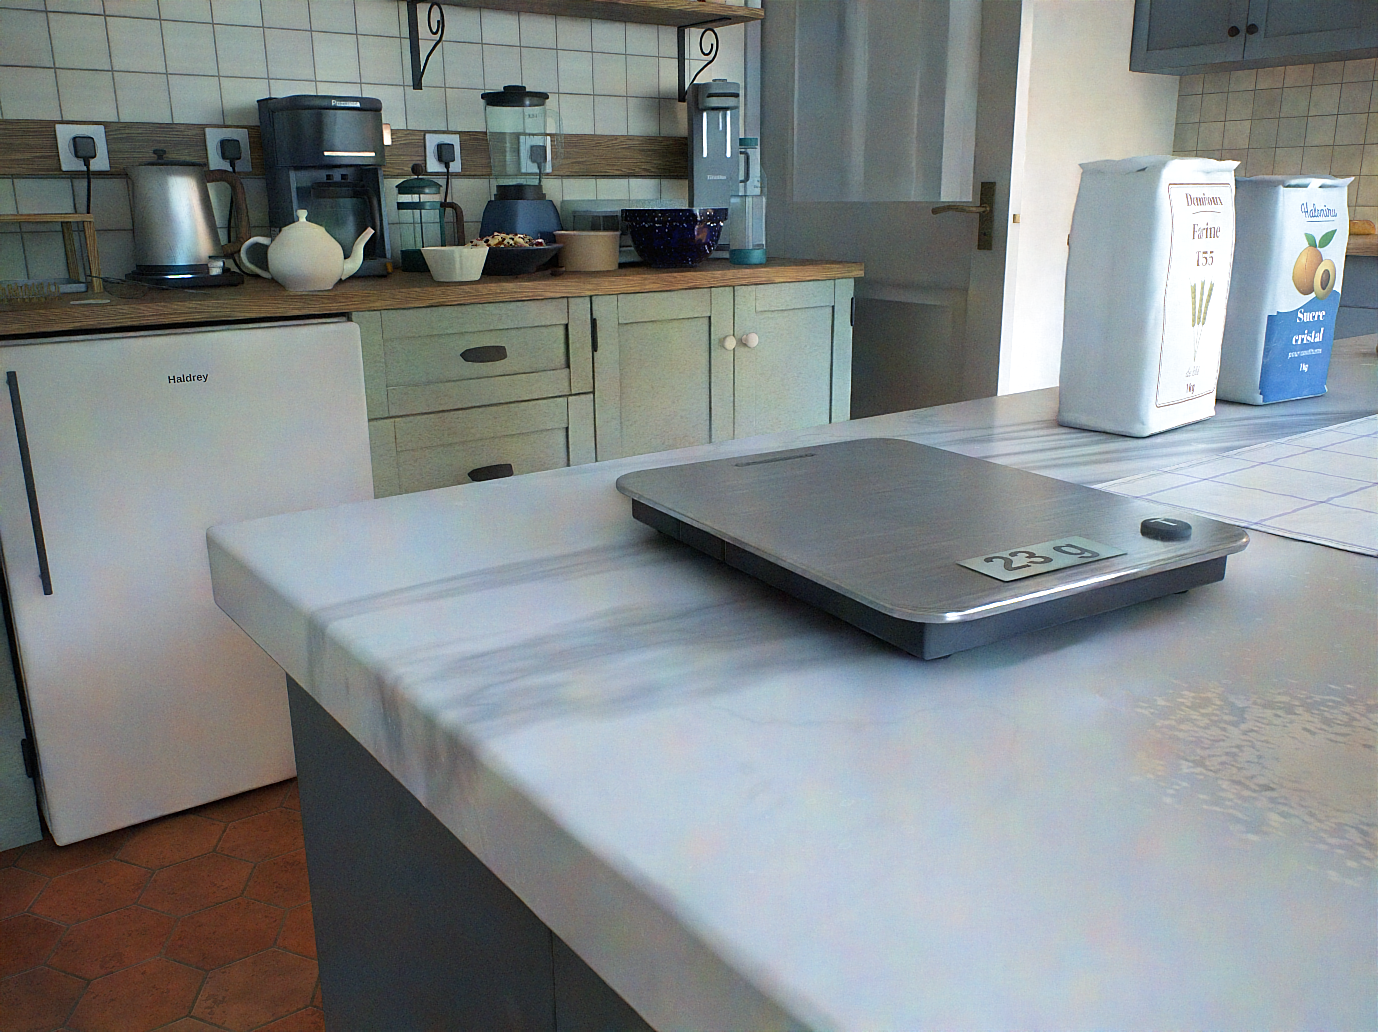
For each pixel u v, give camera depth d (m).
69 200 2.246
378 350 2.091
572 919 0.289
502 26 2.696
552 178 2.855
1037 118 3.900
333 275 2.047
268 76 2.414
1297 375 0.819
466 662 0.378
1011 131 2.525
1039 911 0.244
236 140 2.343
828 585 0.386
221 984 1.610
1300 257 0.790
